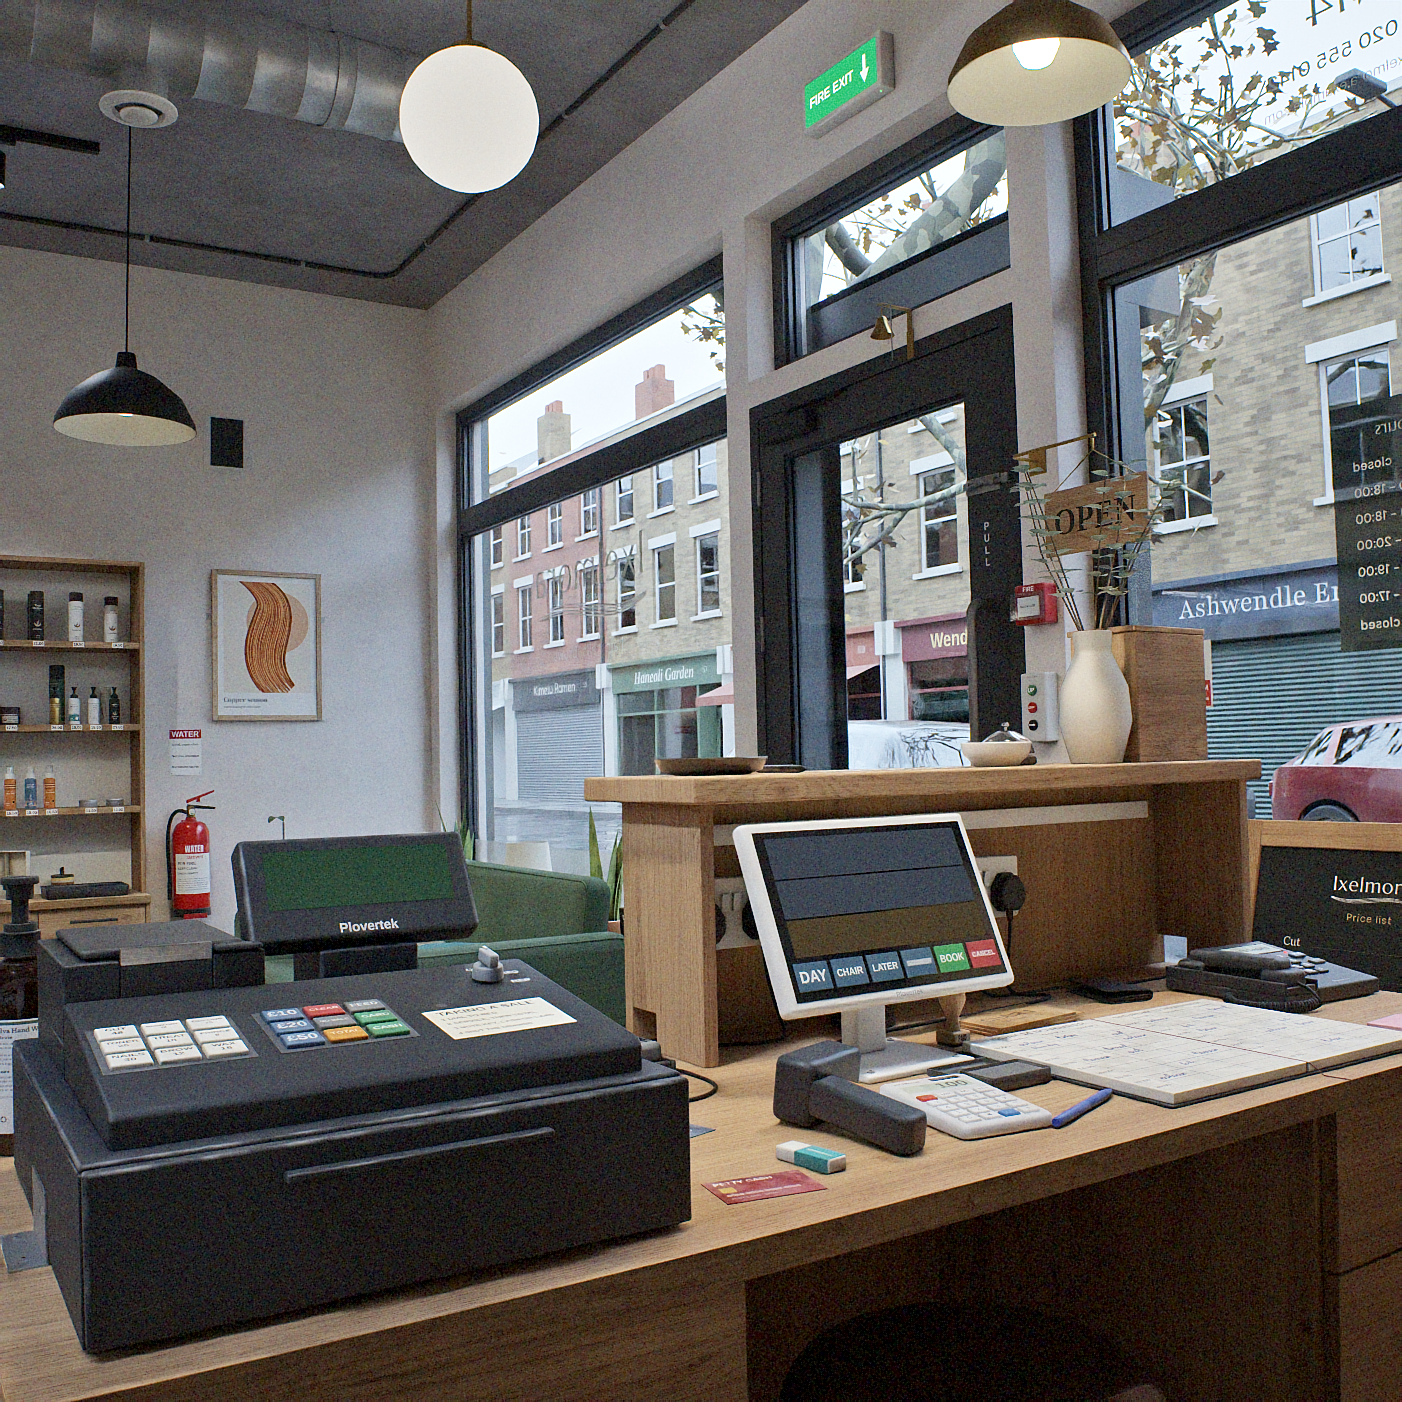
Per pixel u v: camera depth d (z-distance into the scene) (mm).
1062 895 1994
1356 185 2415
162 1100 813
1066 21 1632
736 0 3659
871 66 3359
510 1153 887
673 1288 901
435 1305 830
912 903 1490
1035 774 1722
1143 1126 1190
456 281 5799
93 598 5333
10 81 3952
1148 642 1946
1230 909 1989
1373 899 2297
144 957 1005
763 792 1495
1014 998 1833
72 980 977
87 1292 746
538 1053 943
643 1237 945
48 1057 1051
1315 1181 1353
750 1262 935
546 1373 870
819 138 3628
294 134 4380
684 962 1498
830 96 3503
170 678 5485
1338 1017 1634
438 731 6003
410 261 5490
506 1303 837
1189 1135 1190
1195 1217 1475
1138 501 2605
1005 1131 1177
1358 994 1757
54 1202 863
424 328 6152
